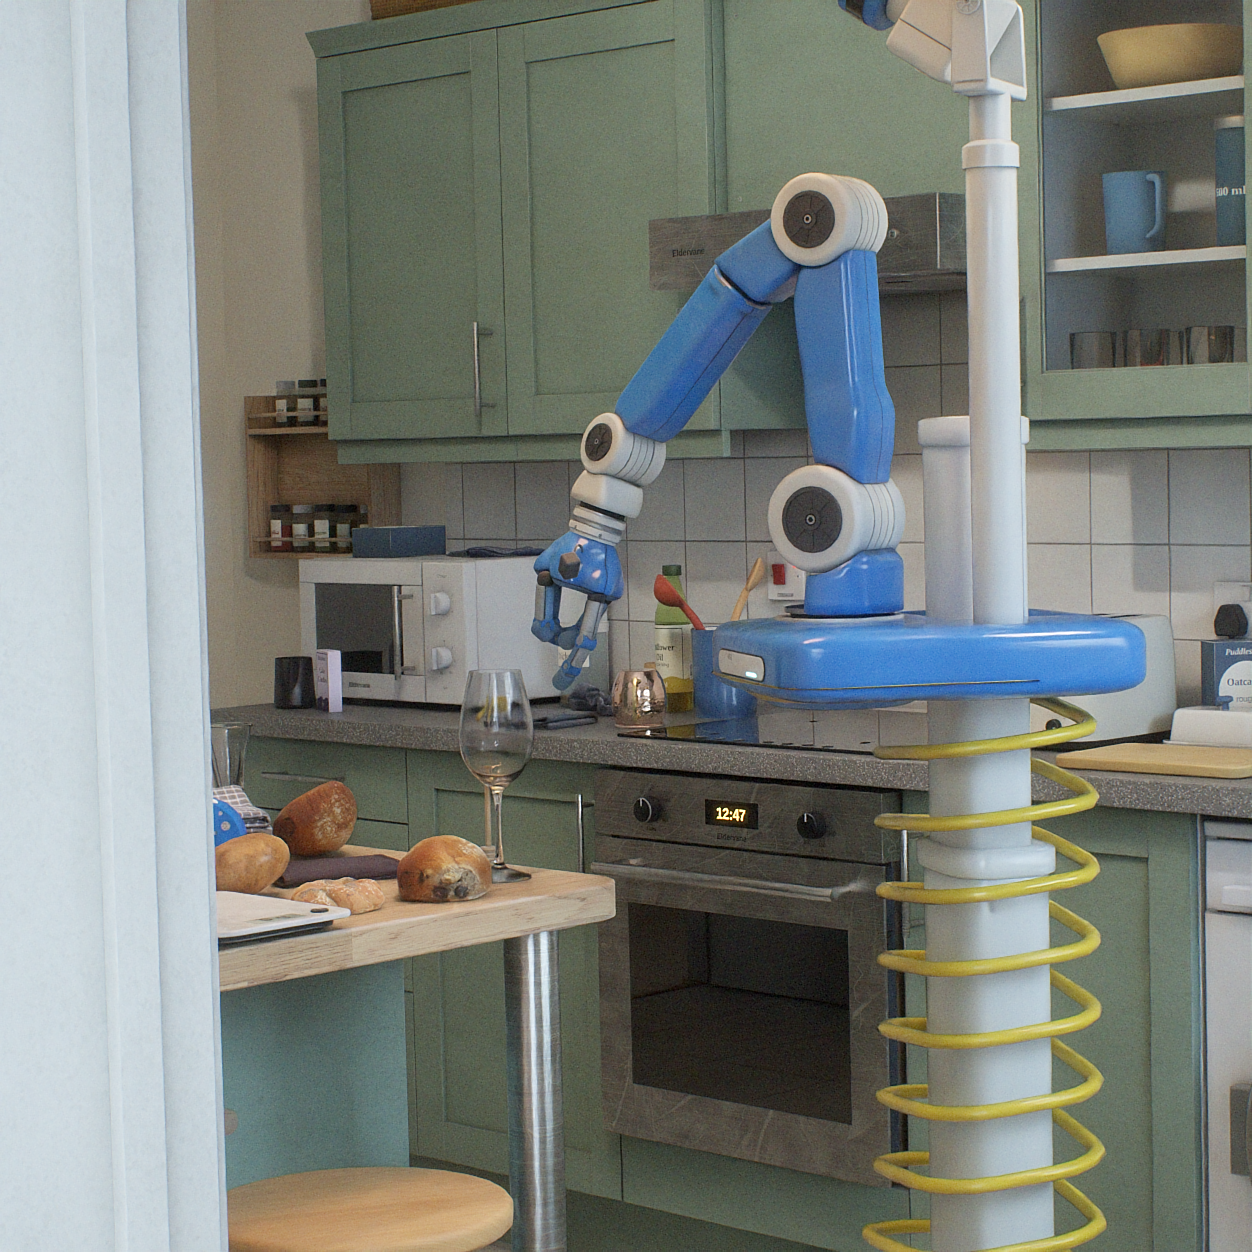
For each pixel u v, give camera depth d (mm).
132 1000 1579
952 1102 3140
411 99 5348
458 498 5781
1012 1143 3108
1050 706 3196
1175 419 4252
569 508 5563
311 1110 3309
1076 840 4074
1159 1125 4006
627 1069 4666
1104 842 4041
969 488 3077
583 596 5385
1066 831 4085
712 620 5320
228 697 6312
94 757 1572
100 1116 1581
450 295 5307
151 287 1590
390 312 5425
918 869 4276
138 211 1583
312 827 3361
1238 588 4524
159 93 1591
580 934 4795
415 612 5270
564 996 4831
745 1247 4650
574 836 4791
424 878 3032
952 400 4904
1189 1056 3965
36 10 1534
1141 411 4266
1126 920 4033
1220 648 4409
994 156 2940
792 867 4392
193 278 1618
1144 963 4016
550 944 3138
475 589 5196
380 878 3211
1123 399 4287
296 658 5428
